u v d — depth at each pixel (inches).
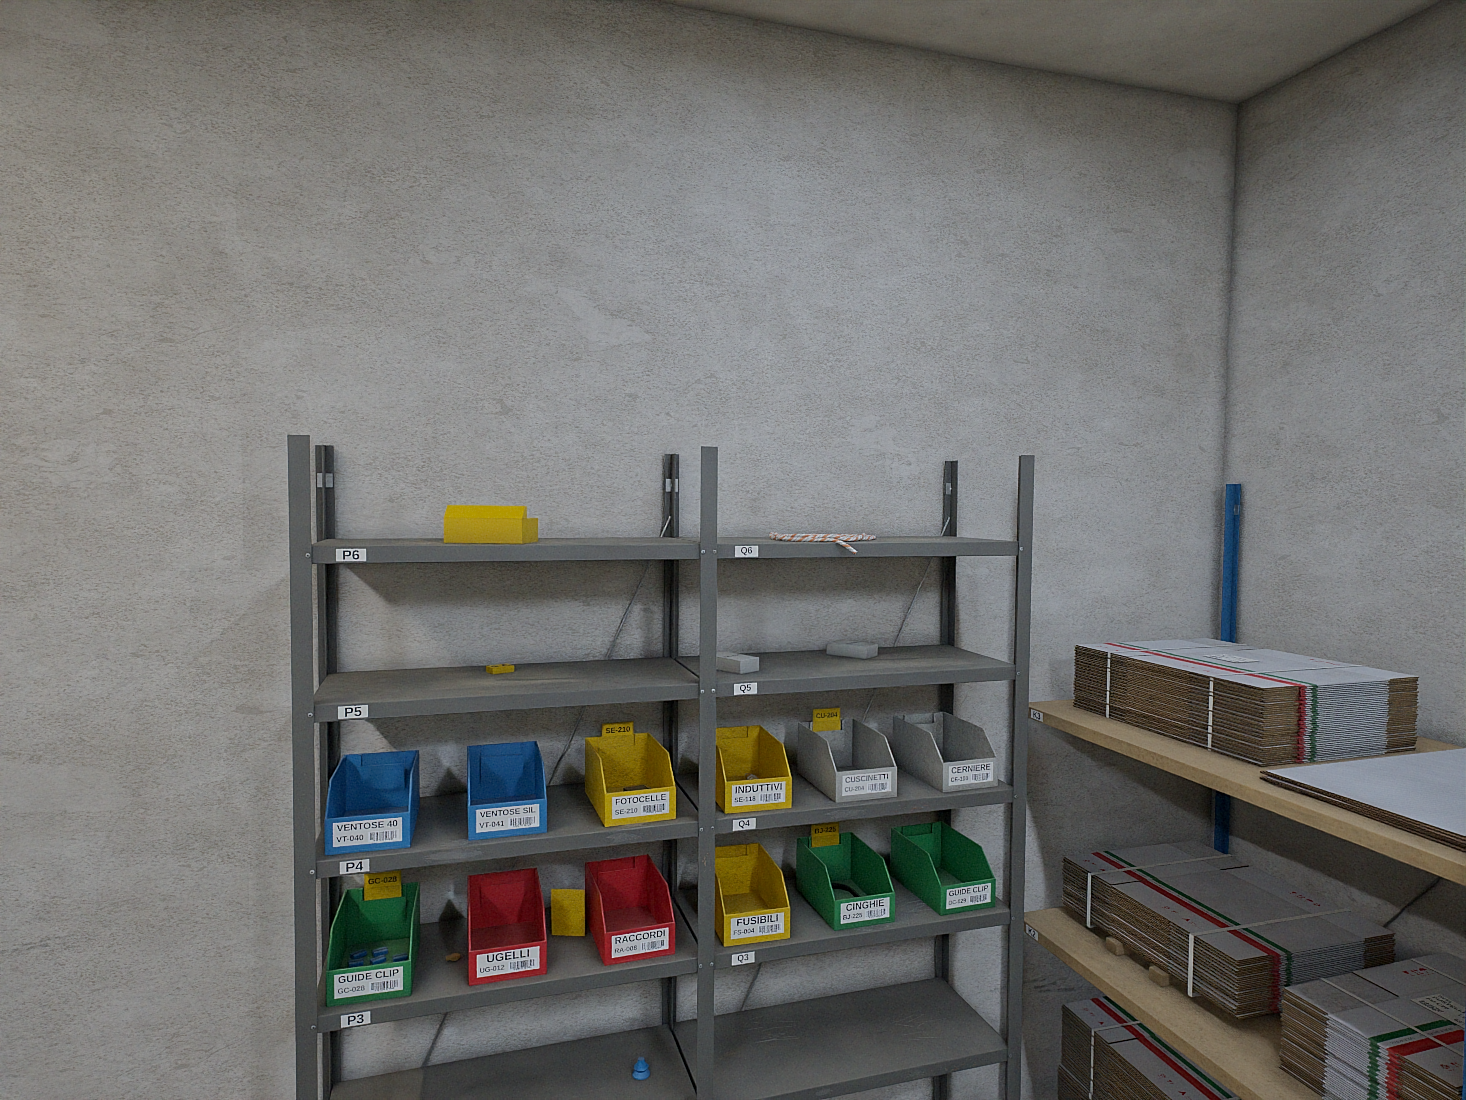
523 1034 84.65
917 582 94.85
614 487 84.64
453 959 73.96
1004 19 86.23
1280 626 99.14
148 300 72.57
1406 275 86.02
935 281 93.71
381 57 76.81
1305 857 96.57
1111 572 102.27
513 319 81.11
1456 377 81.83
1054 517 99.60
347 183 76.49
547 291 81.89
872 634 93.56
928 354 93.89
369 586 78.59
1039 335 97.83
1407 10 84.71
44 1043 73.05
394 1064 81.28
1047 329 98.10
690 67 84.83
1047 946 92.26
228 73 73.48
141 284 72.37
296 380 76.06
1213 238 104.19
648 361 85.01
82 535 72.01
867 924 80.85
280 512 76.19
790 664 82.85
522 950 71.57
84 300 71.28
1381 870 88.76
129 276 72.10
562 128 81.58
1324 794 65.31
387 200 77.49
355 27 76.10
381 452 78.34
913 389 93.57
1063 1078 97.52
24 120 69.57
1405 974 73.49
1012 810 84.72
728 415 87.66
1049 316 98.09
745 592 89.11
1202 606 106.43
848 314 90.94
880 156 91.13
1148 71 96.44
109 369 72.00
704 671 73.76
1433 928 84.20
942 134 93.09
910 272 92.79
